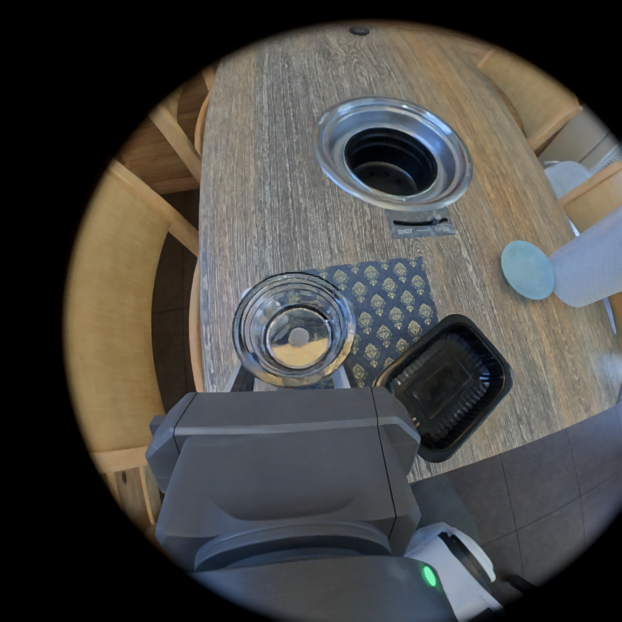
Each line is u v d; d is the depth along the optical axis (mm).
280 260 407
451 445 343
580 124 1091
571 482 1133
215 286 378
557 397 429
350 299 409
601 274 393
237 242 402
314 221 435
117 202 331
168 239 1105
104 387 282
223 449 91
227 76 504
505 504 1057
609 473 1180
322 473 89
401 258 445
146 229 392
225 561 62
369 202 463
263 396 117
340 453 98
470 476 1066
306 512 72
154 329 998
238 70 515
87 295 285
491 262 477
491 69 750
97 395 267
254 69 522
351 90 545
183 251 1104
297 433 104
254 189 433
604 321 495
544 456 1145
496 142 581
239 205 420
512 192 541
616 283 387
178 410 102
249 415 105
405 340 406
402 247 452
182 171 1077
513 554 1002
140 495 748
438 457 333
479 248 481
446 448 341
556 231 535
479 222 498
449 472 1056
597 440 1216
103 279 314
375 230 451
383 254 441
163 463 96
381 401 125
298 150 471
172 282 1060
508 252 478
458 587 357
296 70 540
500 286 467
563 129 1200
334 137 538
